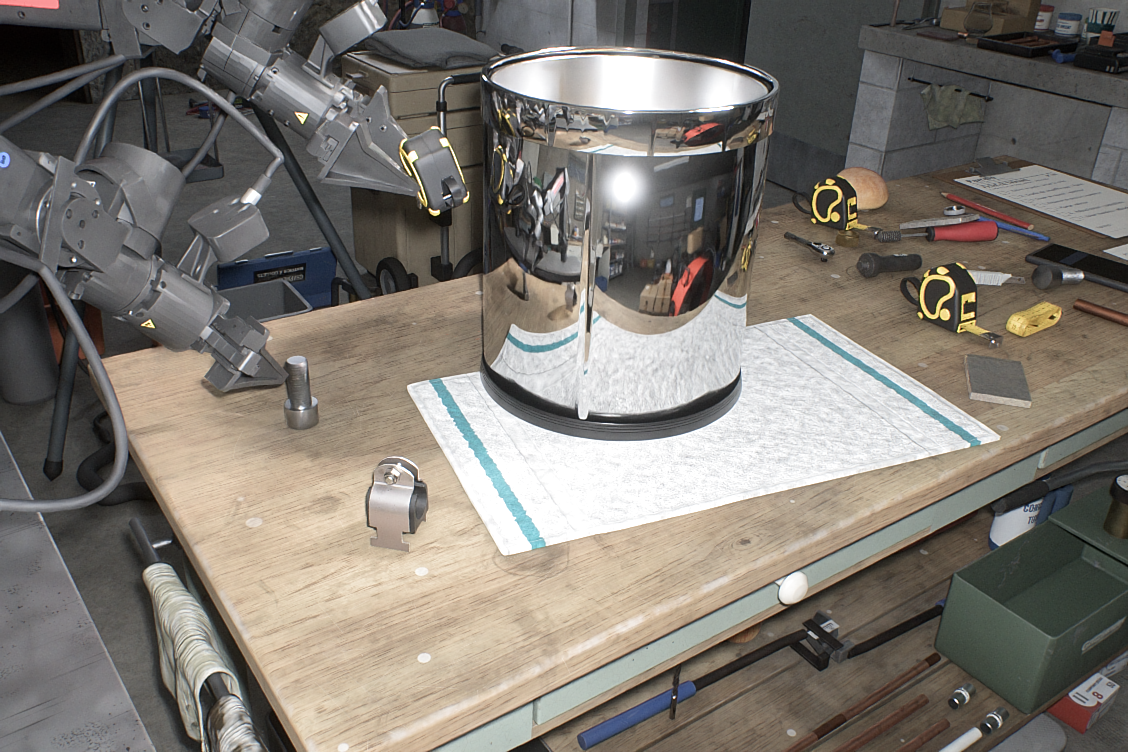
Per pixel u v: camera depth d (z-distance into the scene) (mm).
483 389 994
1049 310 1168
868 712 1474
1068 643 1432
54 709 604
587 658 701
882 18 3586
